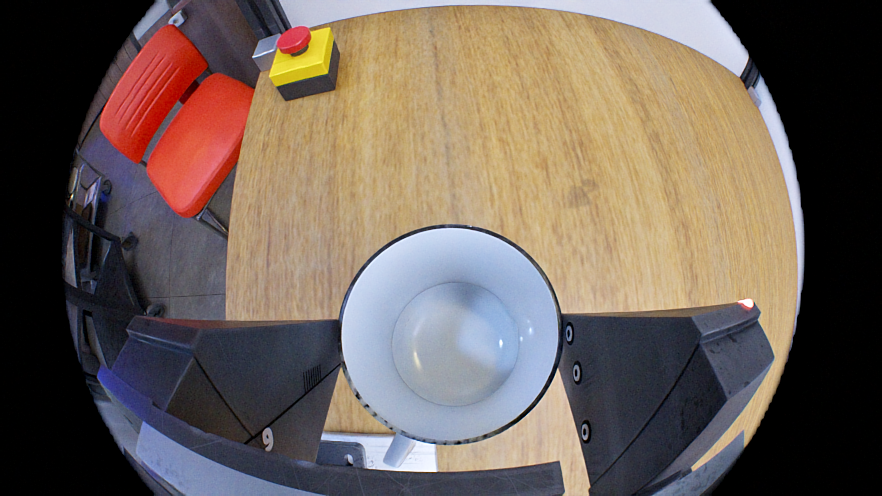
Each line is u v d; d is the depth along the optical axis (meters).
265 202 0.331
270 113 0.360
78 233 1.201
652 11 0.325
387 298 0.151
